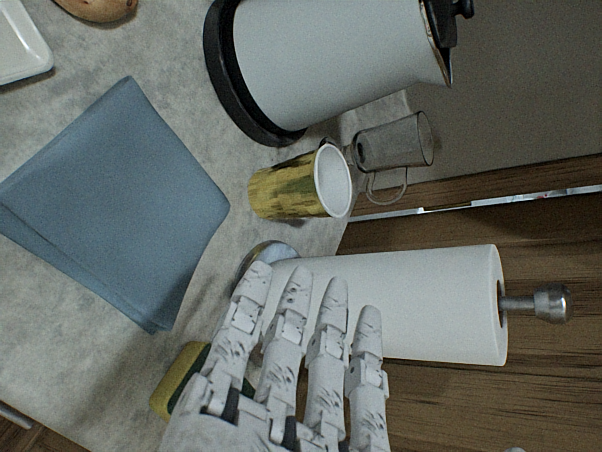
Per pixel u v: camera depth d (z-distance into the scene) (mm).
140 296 283
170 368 313
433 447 454
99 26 292
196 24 380
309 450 106
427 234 732
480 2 509
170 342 320
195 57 375
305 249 510
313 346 158
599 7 466
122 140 287
